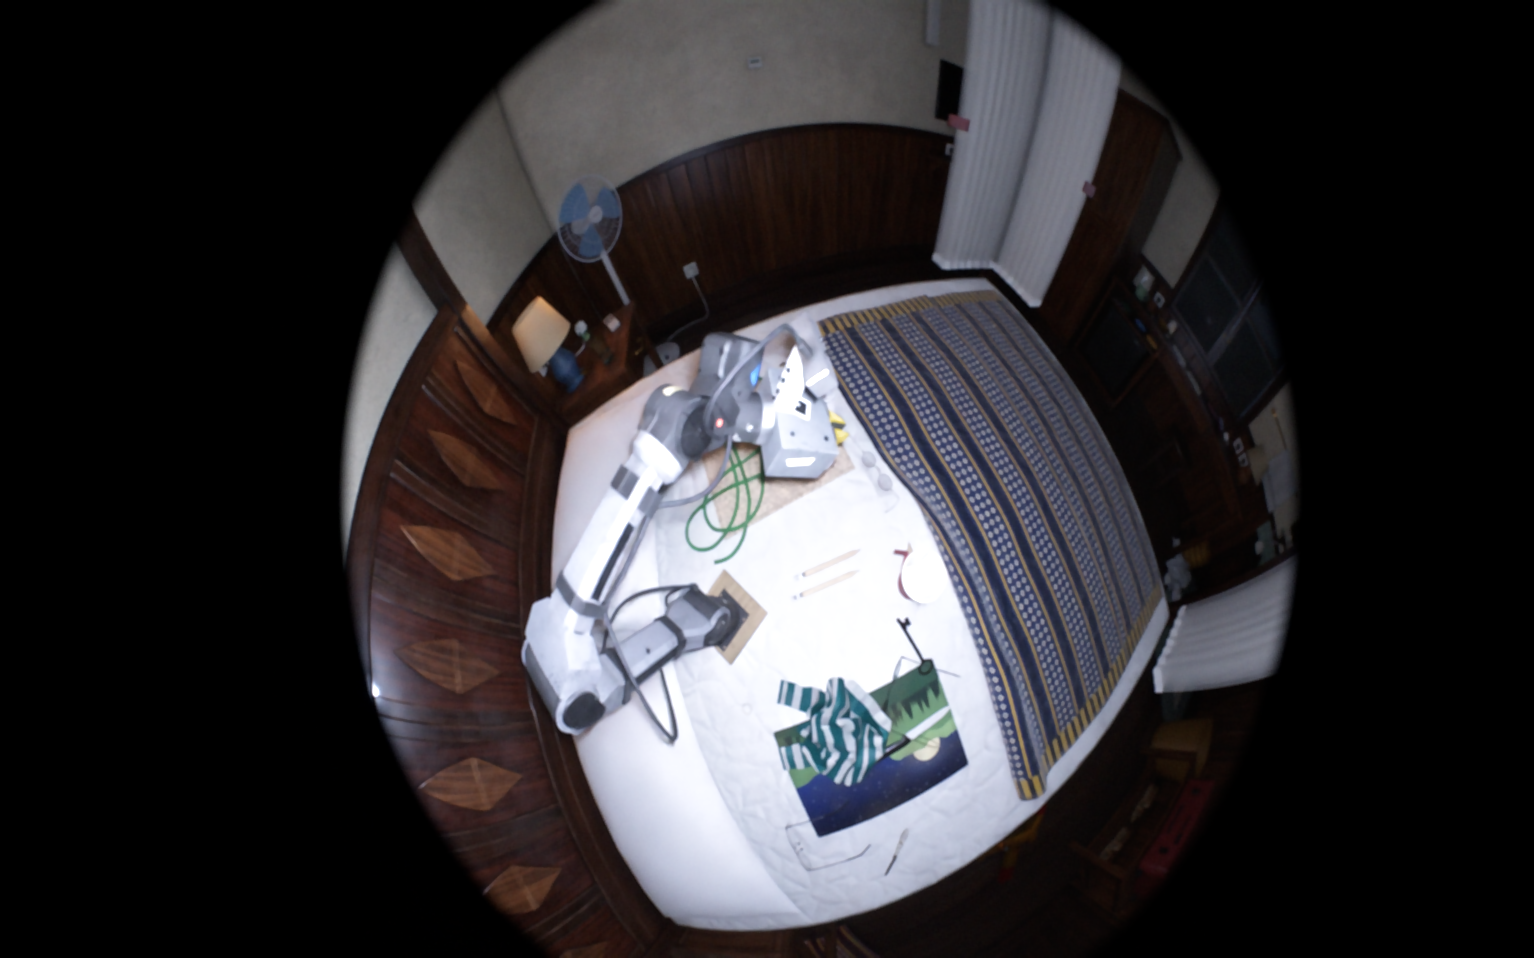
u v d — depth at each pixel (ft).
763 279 5.558
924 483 2.085
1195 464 2.630
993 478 2.119
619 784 1.061
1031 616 1.712
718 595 1.893
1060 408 2.396
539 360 1.970
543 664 0.478
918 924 1.512
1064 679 1.493
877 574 1.945
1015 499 2.047
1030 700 1.477
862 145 3.477
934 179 4.329
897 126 3.125
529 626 0.514
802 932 1.392
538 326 1.776
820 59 1.752
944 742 1.495
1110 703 1.321
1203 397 1.804
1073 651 1.561
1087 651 1.534
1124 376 3.811
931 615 1.824
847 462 2.232
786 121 2.772
